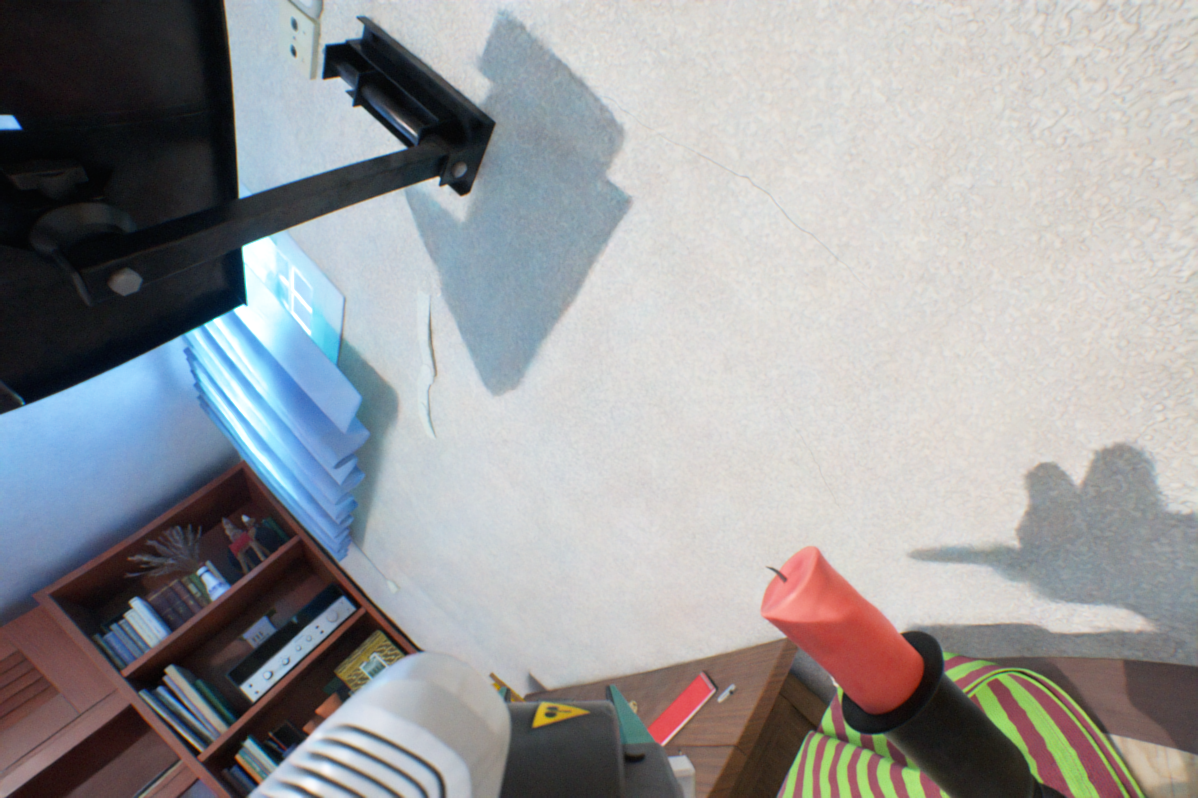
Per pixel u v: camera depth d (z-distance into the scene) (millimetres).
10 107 273
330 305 943
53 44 267
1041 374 331
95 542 1781
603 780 106
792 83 329
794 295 415
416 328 817
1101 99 243
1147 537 339
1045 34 242
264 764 1641
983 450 385
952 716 169
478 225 631
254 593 2091
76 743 1502
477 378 800
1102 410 317
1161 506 324
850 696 182
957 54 267
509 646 1405
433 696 73
